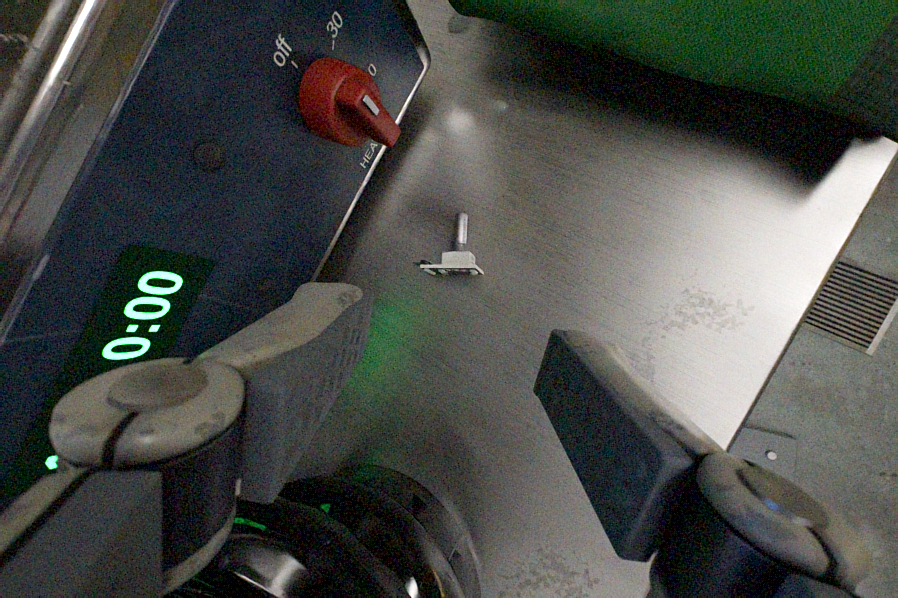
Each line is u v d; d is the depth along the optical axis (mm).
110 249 90
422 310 169
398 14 134
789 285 126
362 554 91
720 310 131
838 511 761
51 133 74
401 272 175
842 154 126
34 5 64
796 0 105
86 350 96
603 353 57
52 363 91
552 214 156
